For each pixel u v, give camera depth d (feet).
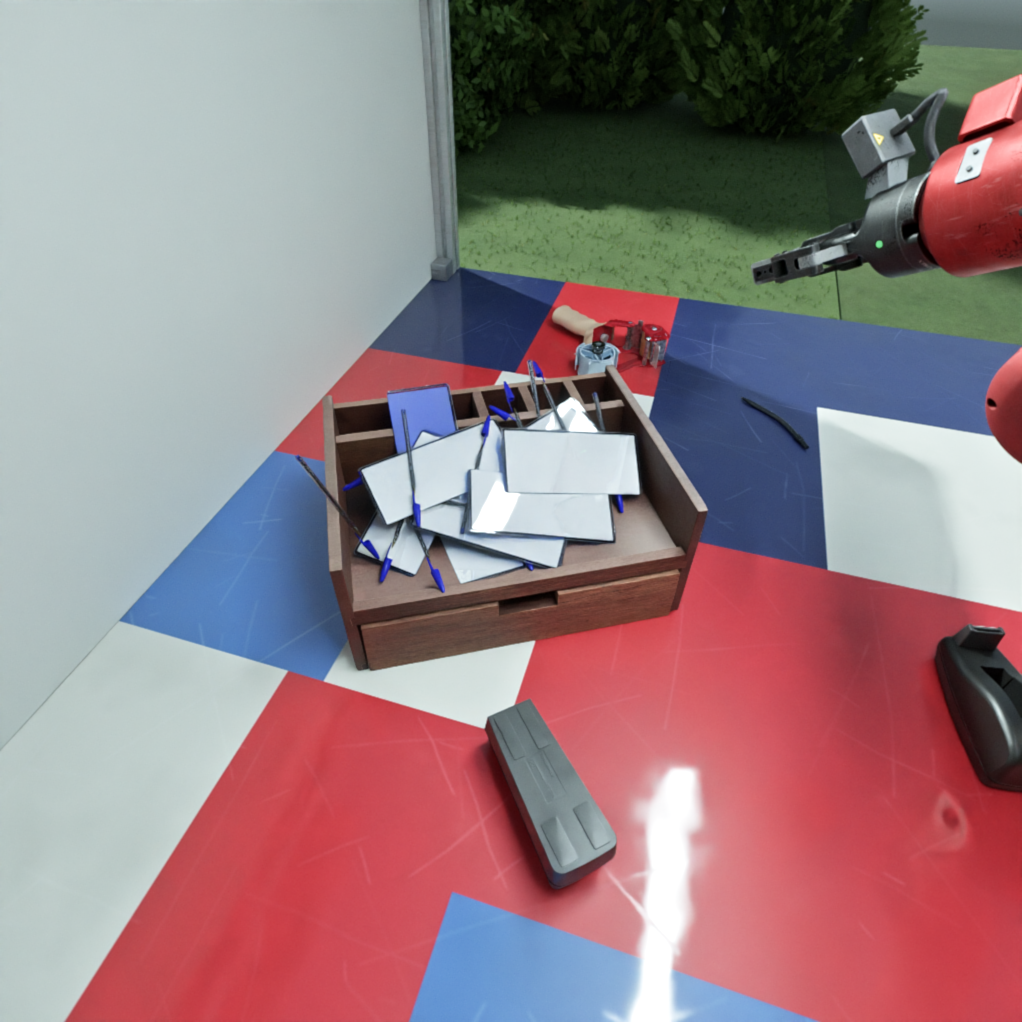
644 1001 1.649
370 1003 1.642
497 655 2.391
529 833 1.802
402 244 4.141
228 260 2.654
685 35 17.553
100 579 2.364
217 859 1.883
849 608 2.560
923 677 2.337
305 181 3.036
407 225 4.152
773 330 4.182
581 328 3.962
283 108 2.781
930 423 3.459
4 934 1.744
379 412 2.690
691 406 3.558
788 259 1.914
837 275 11.868
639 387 3.691
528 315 4.307
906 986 1.675
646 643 2.434
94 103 1.959
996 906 1.809
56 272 1.956
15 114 1.751
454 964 1.703
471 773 2.071
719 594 2.606
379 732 2.170
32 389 1.961
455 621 2.246
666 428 3.410
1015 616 2.537
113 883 1.835
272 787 2.035
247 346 2.883
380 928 1.761
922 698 2.276
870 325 4.240
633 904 1.806
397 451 2.486
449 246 4.624
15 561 2.026
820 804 2.008
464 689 2.289
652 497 2.524
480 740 2.152
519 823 1.961
